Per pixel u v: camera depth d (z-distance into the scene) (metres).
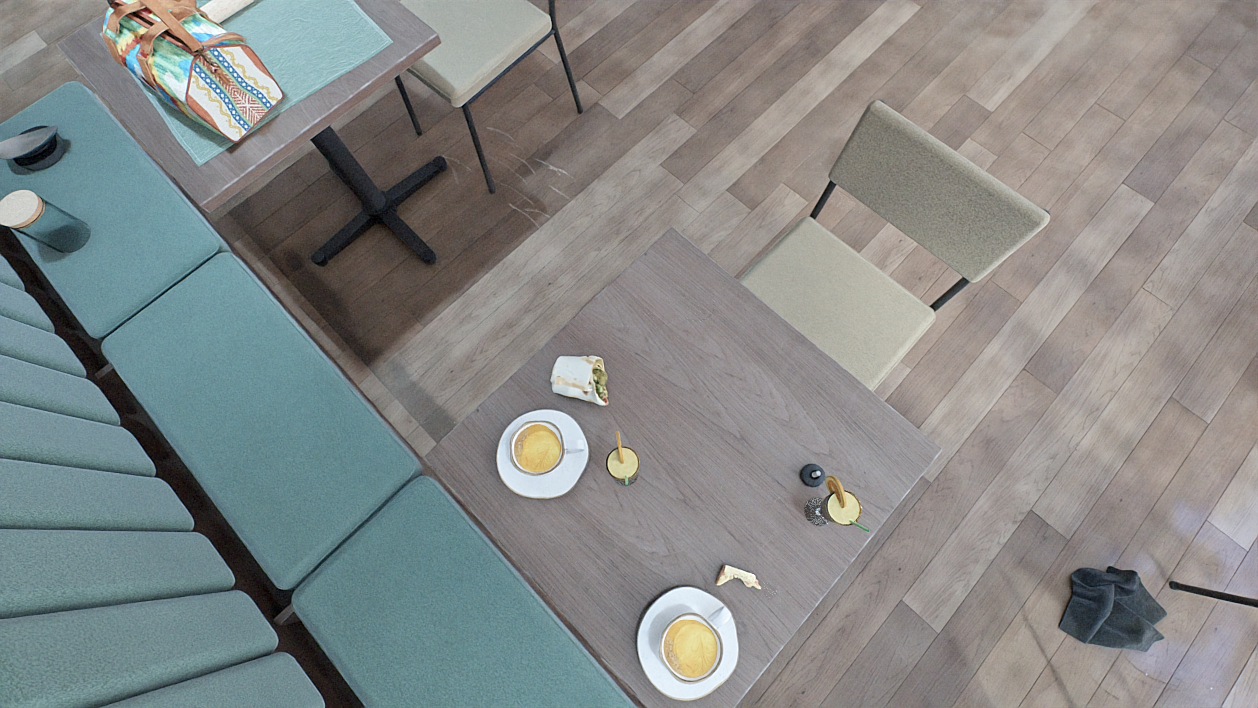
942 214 1.165
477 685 1.130
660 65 2.216
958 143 2.066
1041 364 1.790
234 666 0.978
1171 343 1.803
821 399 1.008
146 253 1.469
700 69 2.205
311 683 1.094
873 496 0.952
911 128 1.104
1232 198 1.966
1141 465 1.683
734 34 2.259
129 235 1.487
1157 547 1.609
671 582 0.916
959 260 1.206
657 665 0.866
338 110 1.255
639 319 1.065
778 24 2.270
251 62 1.159
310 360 1.364
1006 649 1.535
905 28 2.248
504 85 2.203
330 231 2.008
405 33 1.310
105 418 1.240
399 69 1.298
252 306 1.412
